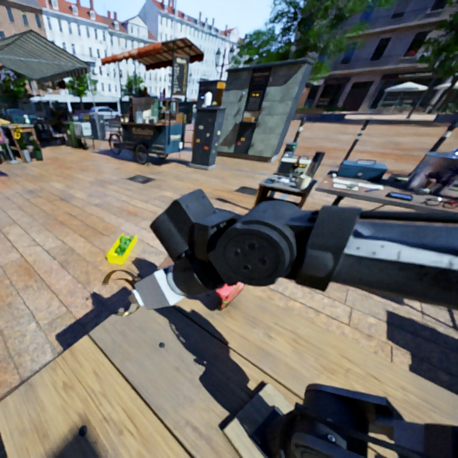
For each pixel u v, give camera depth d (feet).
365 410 0.706
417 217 0.322
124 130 16.848
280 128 14.763
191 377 1.302
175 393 1.231
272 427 0.966
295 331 1.548
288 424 0.823
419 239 0.352
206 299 1.824
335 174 5.128
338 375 1.292
